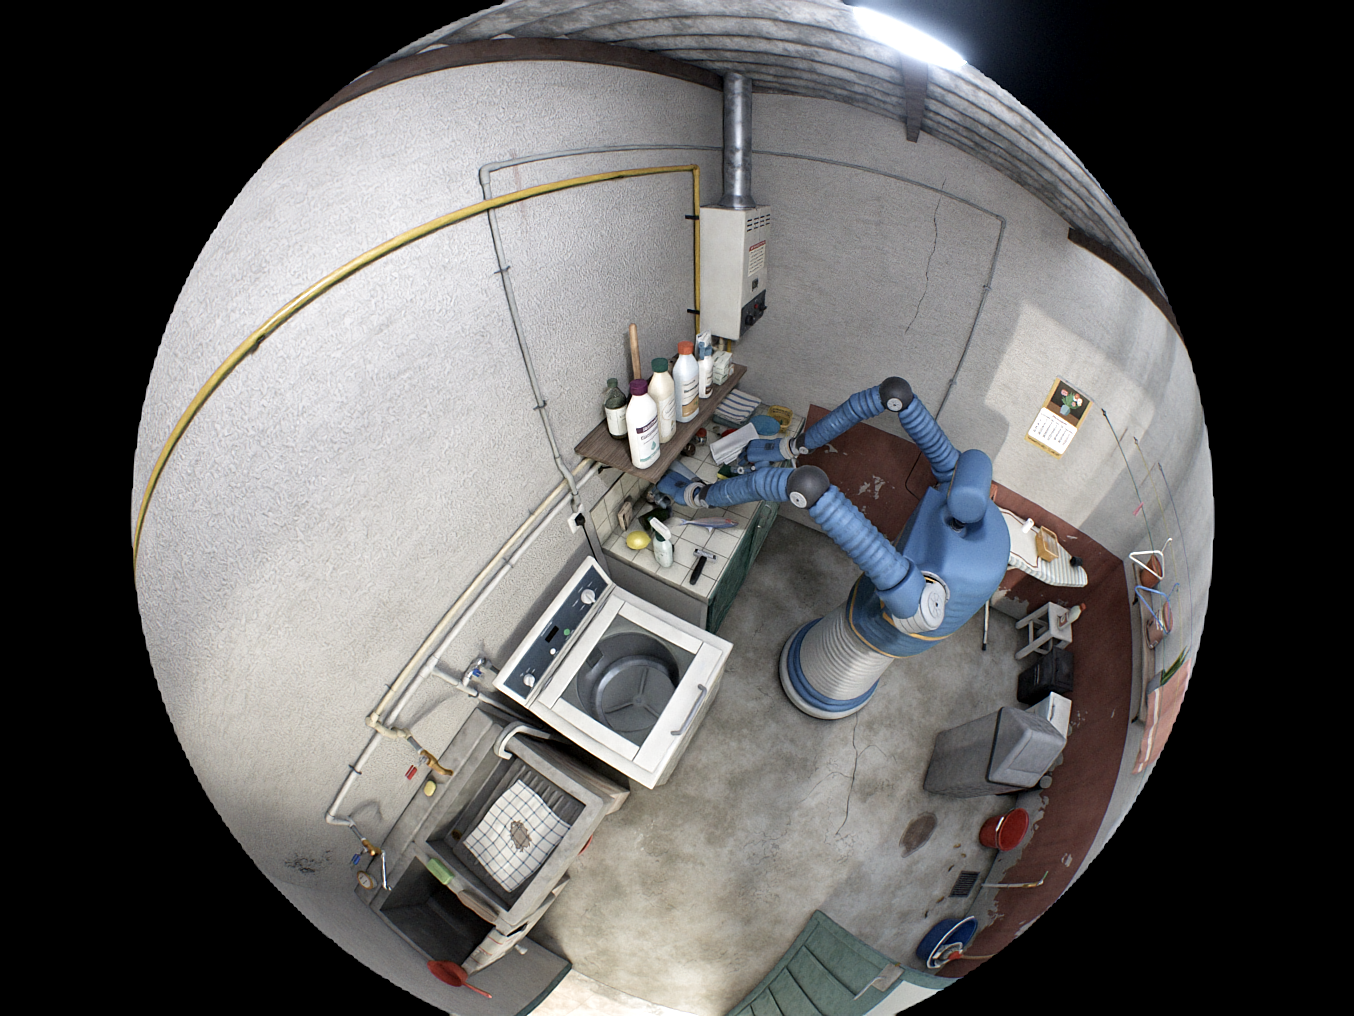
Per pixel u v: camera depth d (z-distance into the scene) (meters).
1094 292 0.660
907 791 1.550
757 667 2.105
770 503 2.156
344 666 0.639
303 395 0.420
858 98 0.614
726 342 1.837
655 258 1.128
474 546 0.954
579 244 0.829
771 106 0.914
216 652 0.304
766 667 2.101
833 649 1.555
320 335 0.404
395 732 0.776
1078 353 0.909
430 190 0.432
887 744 1.745
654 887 1.358
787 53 0.368
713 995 0.848
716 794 1.677
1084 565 1.468
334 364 0.454
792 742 1.823
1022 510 1.604
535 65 0.366
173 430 0.158
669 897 1.319
